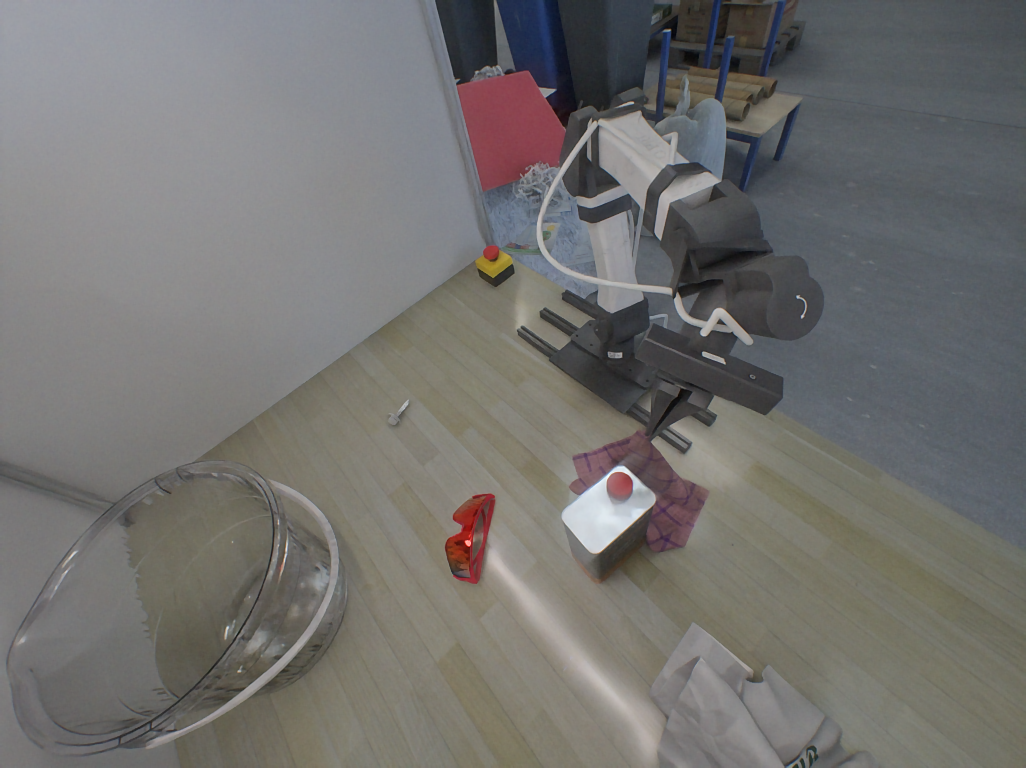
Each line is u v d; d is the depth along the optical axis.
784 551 0.628
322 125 0.750
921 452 1.455
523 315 1.005
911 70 2.770
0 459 0.711
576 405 0.836
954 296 1.773
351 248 0.908
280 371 0.957
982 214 1.990
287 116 0.710
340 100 0.747
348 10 0.687
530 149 1.857
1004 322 1.667
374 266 0.967
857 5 3.435
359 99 0.766
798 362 1.734
